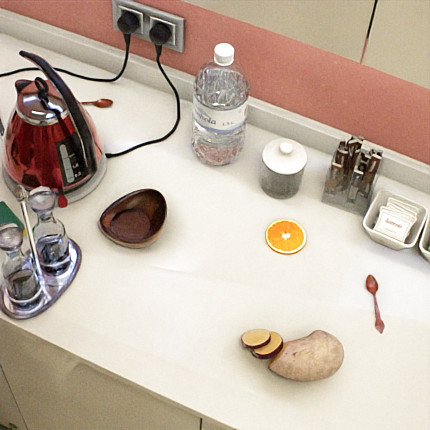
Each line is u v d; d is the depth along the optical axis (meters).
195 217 1.575
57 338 1.420
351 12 0.980
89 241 1.535
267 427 1.343
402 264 1.533
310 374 1.342
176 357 1.409
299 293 1.490
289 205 1.600
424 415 1.363
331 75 1.528
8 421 2.066
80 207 1.578
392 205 1.524
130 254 1.523
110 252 1.524
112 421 1.666
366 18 0.977
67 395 1.668
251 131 1.702
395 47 0.991
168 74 1.703
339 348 1.360
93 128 1.553
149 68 1.713
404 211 1.519
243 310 1.466
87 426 1.774
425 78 1.006
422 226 1.517
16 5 1.770
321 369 1.341
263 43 1.543
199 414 1.362
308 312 1.469
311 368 1.337
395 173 1.624
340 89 1.545
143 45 1.694
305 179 1.637
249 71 1.617
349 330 1.451
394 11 0.950
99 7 1.662
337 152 1.521
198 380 1.387
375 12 0.963
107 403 1.592
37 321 1.437
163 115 1.718
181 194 1.605
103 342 1.420
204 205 1.592
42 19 1.769
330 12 0.995
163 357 1.408
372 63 1.027
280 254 1.536
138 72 1.738
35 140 1.473
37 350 1.540
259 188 1.620
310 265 1.525
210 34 1.586
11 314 1.433
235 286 1.493
